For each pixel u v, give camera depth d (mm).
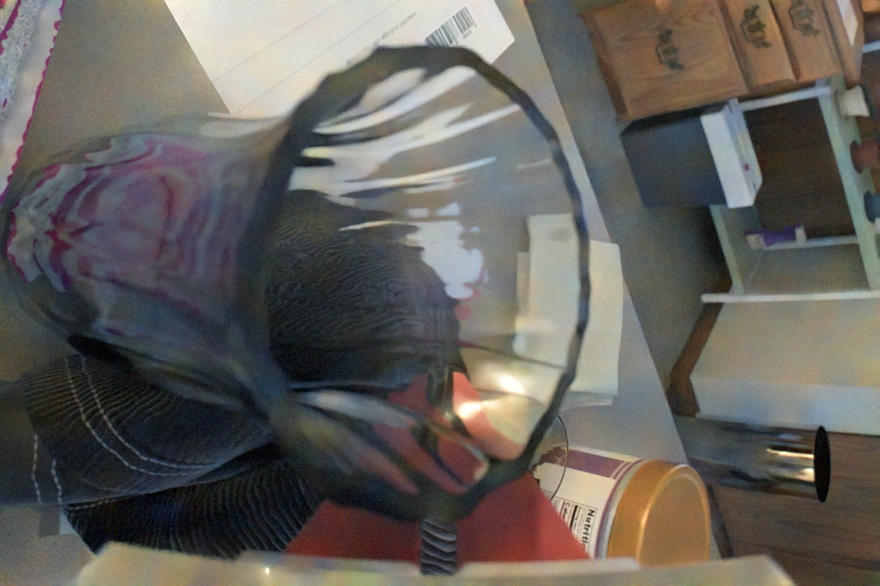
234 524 151
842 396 1375
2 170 189
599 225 453
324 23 323
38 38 212
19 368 176
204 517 157
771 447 1334
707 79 1640
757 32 1522
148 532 160
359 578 51
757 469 1325
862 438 1340
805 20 1434
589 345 389
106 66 233
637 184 1858
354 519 80
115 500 171
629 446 403
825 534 1470
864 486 1370
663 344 1740
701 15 1613
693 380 1672
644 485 279
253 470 178
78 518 160
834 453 1415
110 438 141
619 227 1734
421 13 378
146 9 253
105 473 138
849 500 1405
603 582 51
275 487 157
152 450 140
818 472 1347
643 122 1876
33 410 145
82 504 163
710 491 1715
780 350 1617
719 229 1909
